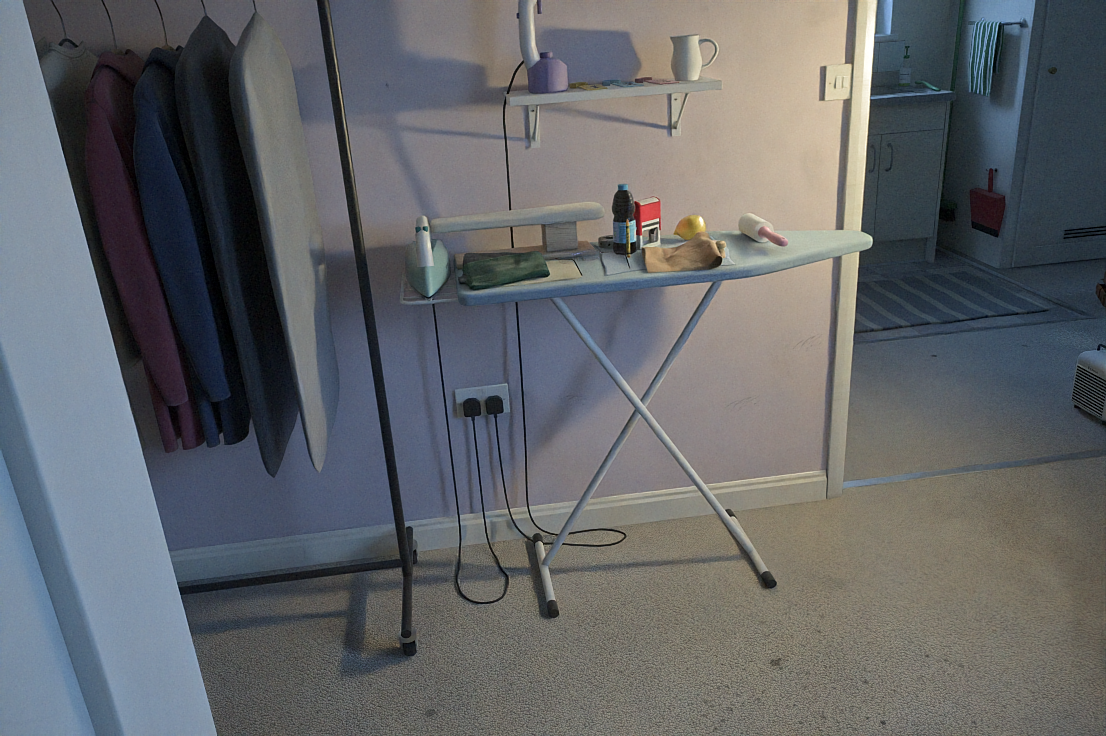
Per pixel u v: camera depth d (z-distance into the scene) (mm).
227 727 1984
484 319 2369
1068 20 4252
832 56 2234
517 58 2138
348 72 2100
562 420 2509
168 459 2398
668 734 1883
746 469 2648
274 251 1714
